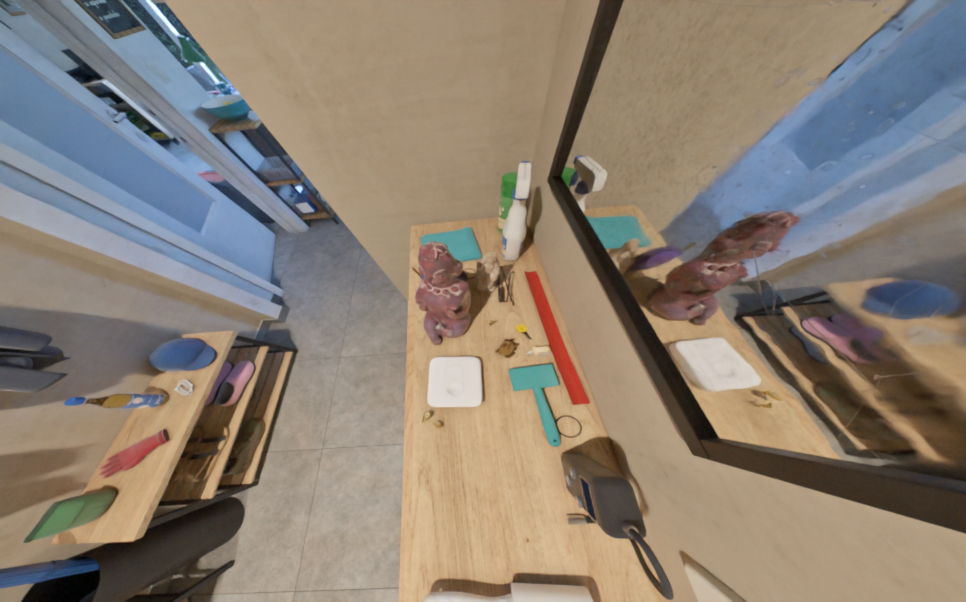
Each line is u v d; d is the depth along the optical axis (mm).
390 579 942
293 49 401
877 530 136
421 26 385
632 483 375
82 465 818
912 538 125
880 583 138
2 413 695
